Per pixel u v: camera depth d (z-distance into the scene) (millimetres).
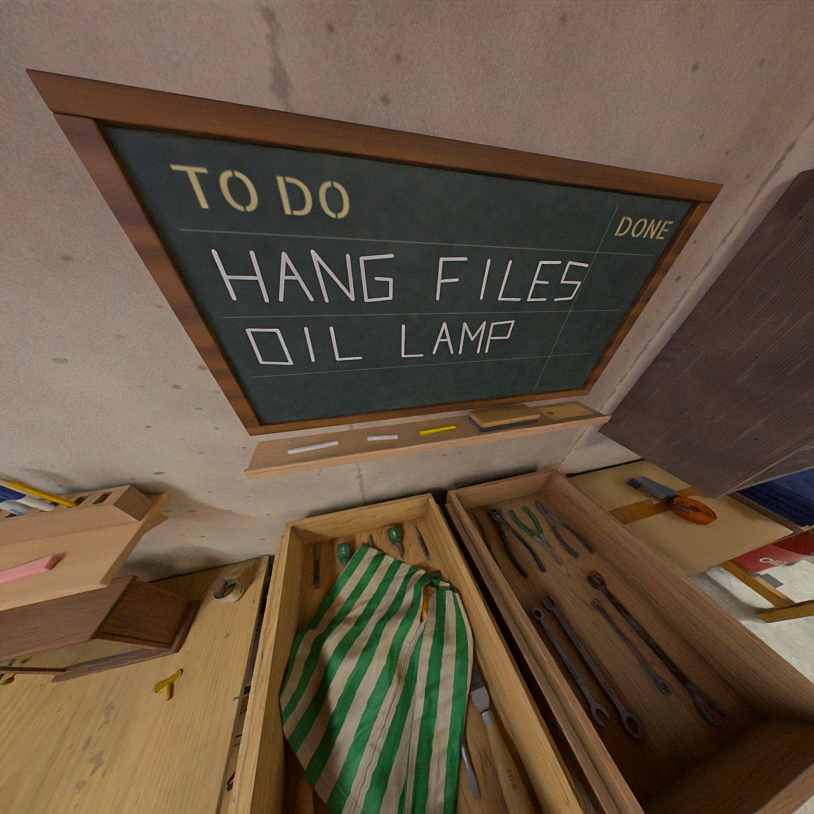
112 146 183
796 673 333
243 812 241
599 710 373
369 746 332
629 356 513
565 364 470
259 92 189
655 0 209
